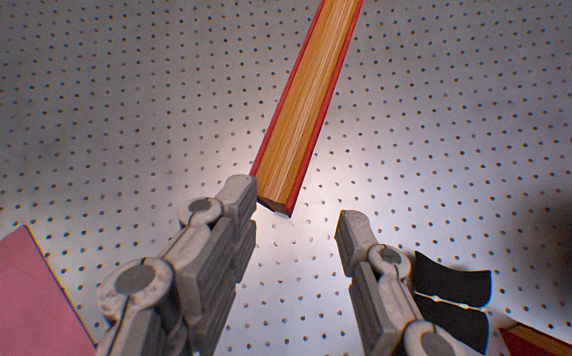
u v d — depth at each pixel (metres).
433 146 0.342
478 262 0.308
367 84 0.363
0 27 0.389
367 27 0.385
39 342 0.290
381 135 0.346
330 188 0.329
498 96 0.358
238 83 0.365
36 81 0.367
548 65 0.369
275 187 0.124
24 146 0.345
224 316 0.083
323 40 0.141
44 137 0.348
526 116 0.351
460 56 0.373
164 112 0.355
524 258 0.309
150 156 0.341
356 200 0.333
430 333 0.058
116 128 0.350
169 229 0.319
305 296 0.300
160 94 0.362
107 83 0.366
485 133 0.346
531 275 0.304
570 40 0.378
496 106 0.354
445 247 0.312
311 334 0.291
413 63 0.371
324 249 0.312
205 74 0.368
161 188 0.331
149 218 0.322
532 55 0.373
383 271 0.077
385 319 0.061
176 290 0.058
